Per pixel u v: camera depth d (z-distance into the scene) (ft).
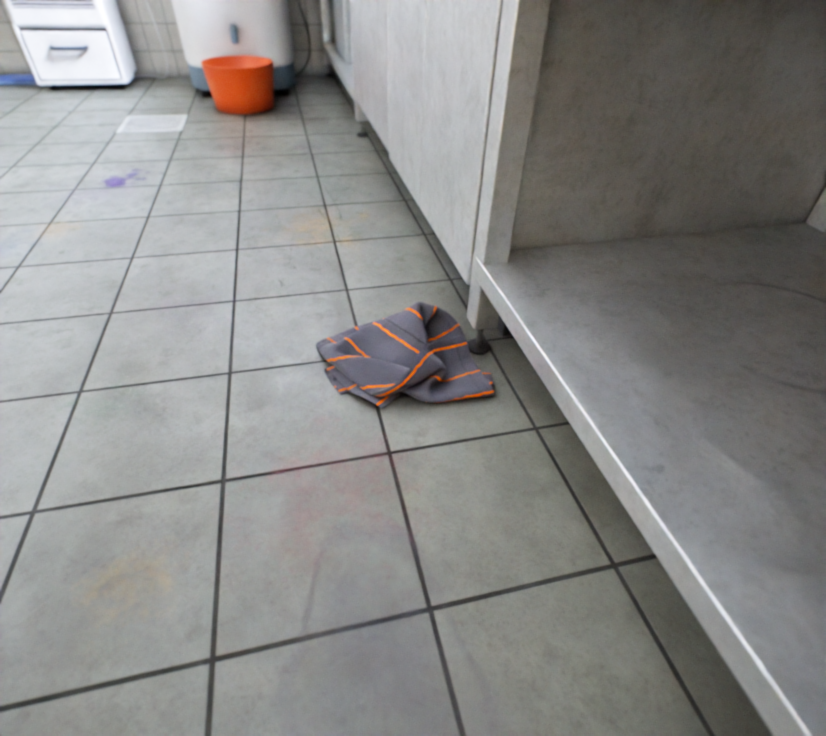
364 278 3.103
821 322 1.922
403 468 1.980
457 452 2.051
